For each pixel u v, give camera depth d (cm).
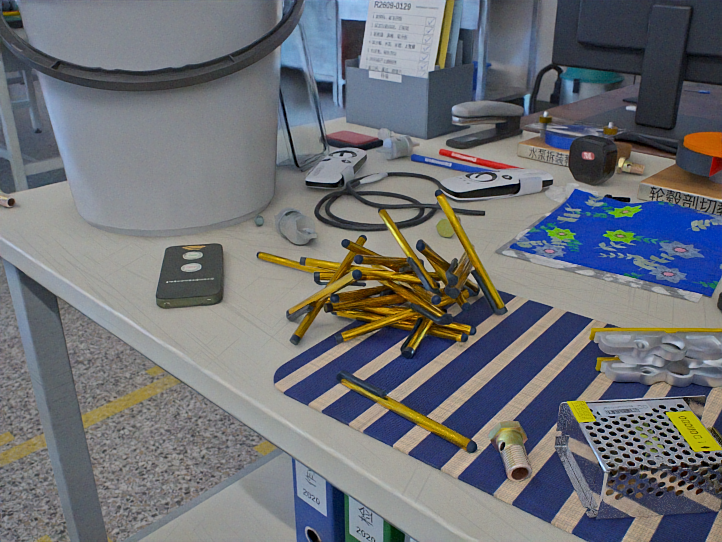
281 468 119.8
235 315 55.8
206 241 69.8
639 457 35.1
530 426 42.4
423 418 42.1
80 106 65.0
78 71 61.7
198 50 63.1
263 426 45.3
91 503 96.9
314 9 486.4
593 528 34.9
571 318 54.7
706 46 100.6
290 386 46.4
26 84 418.1
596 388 46.1
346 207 78.7
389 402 43.6
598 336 46.6
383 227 71.9
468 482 38.1
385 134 104.4
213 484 148.6
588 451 36.3
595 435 37.3
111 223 70.8
